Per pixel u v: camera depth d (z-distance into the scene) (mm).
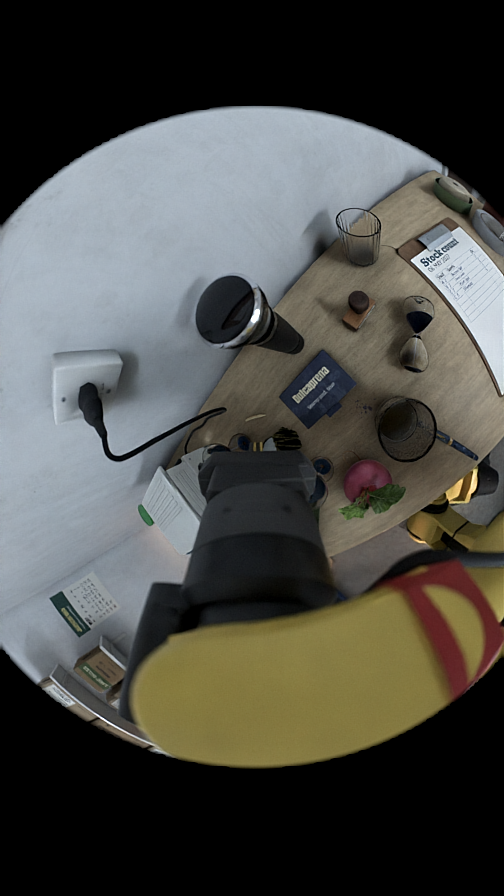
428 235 131
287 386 363
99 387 185
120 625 685
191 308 231
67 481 280
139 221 85
